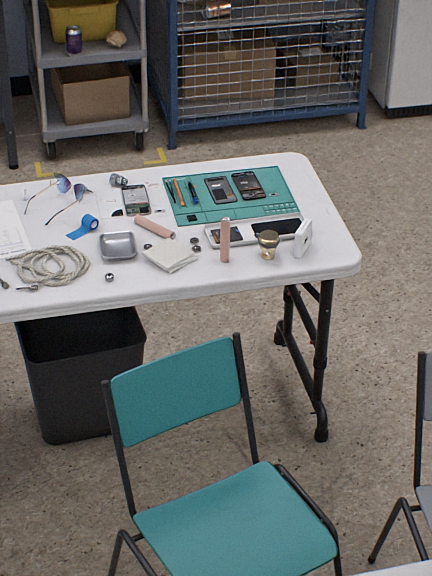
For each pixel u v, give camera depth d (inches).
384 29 200.12
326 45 221.12
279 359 154.76
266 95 201.41
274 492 112.07
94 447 141.30
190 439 142.66
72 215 129.93
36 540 129.41
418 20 194.34
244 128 203.37
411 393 149.70
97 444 141.72
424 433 143.87
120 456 107.97
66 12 183.02
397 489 136.34
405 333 159.35
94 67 202.04
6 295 118.27
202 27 186.37
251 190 134.08
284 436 143.27
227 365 111.66
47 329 141.26
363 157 196.21
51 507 133.42
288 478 114.67
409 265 171.89
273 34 217.01
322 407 141.25
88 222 126.88
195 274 121.51
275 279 122.17
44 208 130.99
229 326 160.10
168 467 138.84
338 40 221.02
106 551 128.38
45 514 132.54
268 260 123.64
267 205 131.80
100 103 190.90
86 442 141.96
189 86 198.38
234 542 107.30
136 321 138.11
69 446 141.36
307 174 137.41
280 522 109.15
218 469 138.70
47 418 137.76
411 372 152.95
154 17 207.50
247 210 130.97
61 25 184.44
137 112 195.51
